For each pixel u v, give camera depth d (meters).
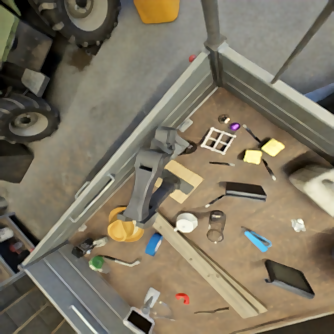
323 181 0.533
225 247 0.898
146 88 1.439
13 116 1.441
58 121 1.809
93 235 1.251
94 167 1.826
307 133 0.553
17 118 1.574
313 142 0.598
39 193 2.266
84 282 1.214
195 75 0.521
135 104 1.505
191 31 1.231
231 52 0.449
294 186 0.729
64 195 2.093
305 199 0.724
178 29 1.259
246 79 0.501
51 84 1.808
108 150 1.713
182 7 1.220
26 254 2.310
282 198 0.755
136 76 1.449
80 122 1.770
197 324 1.070
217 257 0.927
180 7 1.225
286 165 0.724
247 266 0.876
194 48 1.246
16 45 1.087
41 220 2.374
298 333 0.801
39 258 1.152
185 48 1.268
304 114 0.446
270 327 0.898
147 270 1.129
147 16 1.240
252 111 0.729
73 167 1.939
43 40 1.161
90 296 1.170
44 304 2.222
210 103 0.783
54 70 1.755
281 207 0.764
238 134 0.767
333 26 0.967
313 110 0.413
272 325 0.892
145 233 1.072
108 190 0.957
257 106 0.661
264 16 1.067
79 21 1.275
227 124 0.775
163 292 1.118
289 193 0.741
